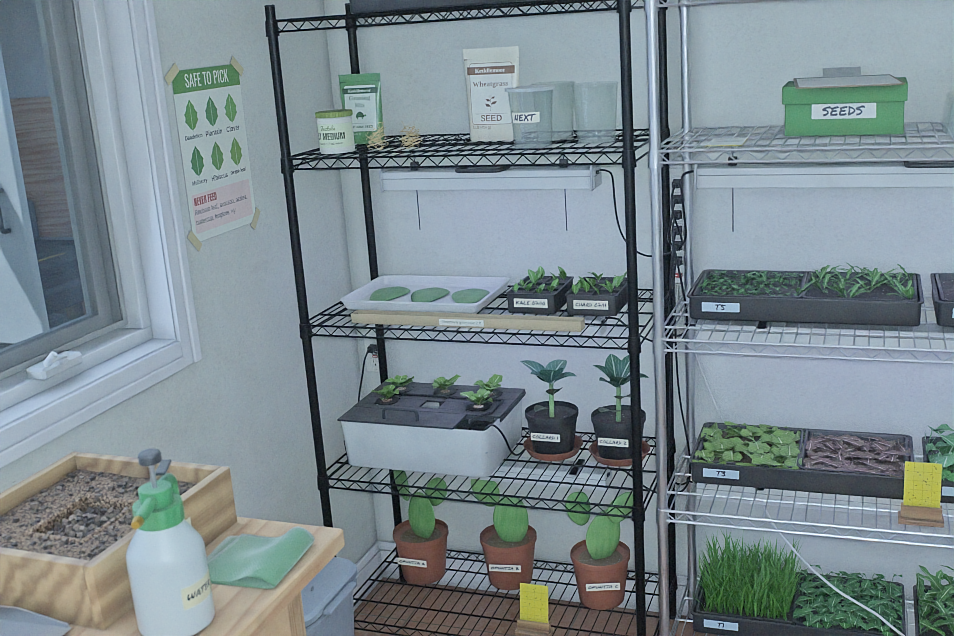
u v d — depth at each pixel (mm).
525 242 3036
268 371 2831
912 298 2490
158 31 2345
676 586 3129
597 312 2684
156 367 2363
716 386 2960
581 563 2944
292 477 2967
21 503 1895
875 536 2921
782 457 2707
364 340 3302
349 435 2939
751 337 2653
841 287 2537
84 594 1605
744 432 2858
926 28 2531
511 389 3072
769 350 2880
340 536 1890
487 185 2782
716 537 3020
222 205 2600
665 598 2658
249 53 2692
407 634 3176
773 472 2641
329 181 3114
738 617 2791
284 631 1834
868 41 2583
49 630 1604
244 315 2713
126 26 2256
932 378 2752
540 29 2852
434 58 2977
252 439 2766
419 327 2967
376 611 3313
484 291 2952
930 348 2277
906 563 2912
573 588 3280
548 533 3274
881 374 2795
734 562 2907
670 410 2952
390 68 3030
